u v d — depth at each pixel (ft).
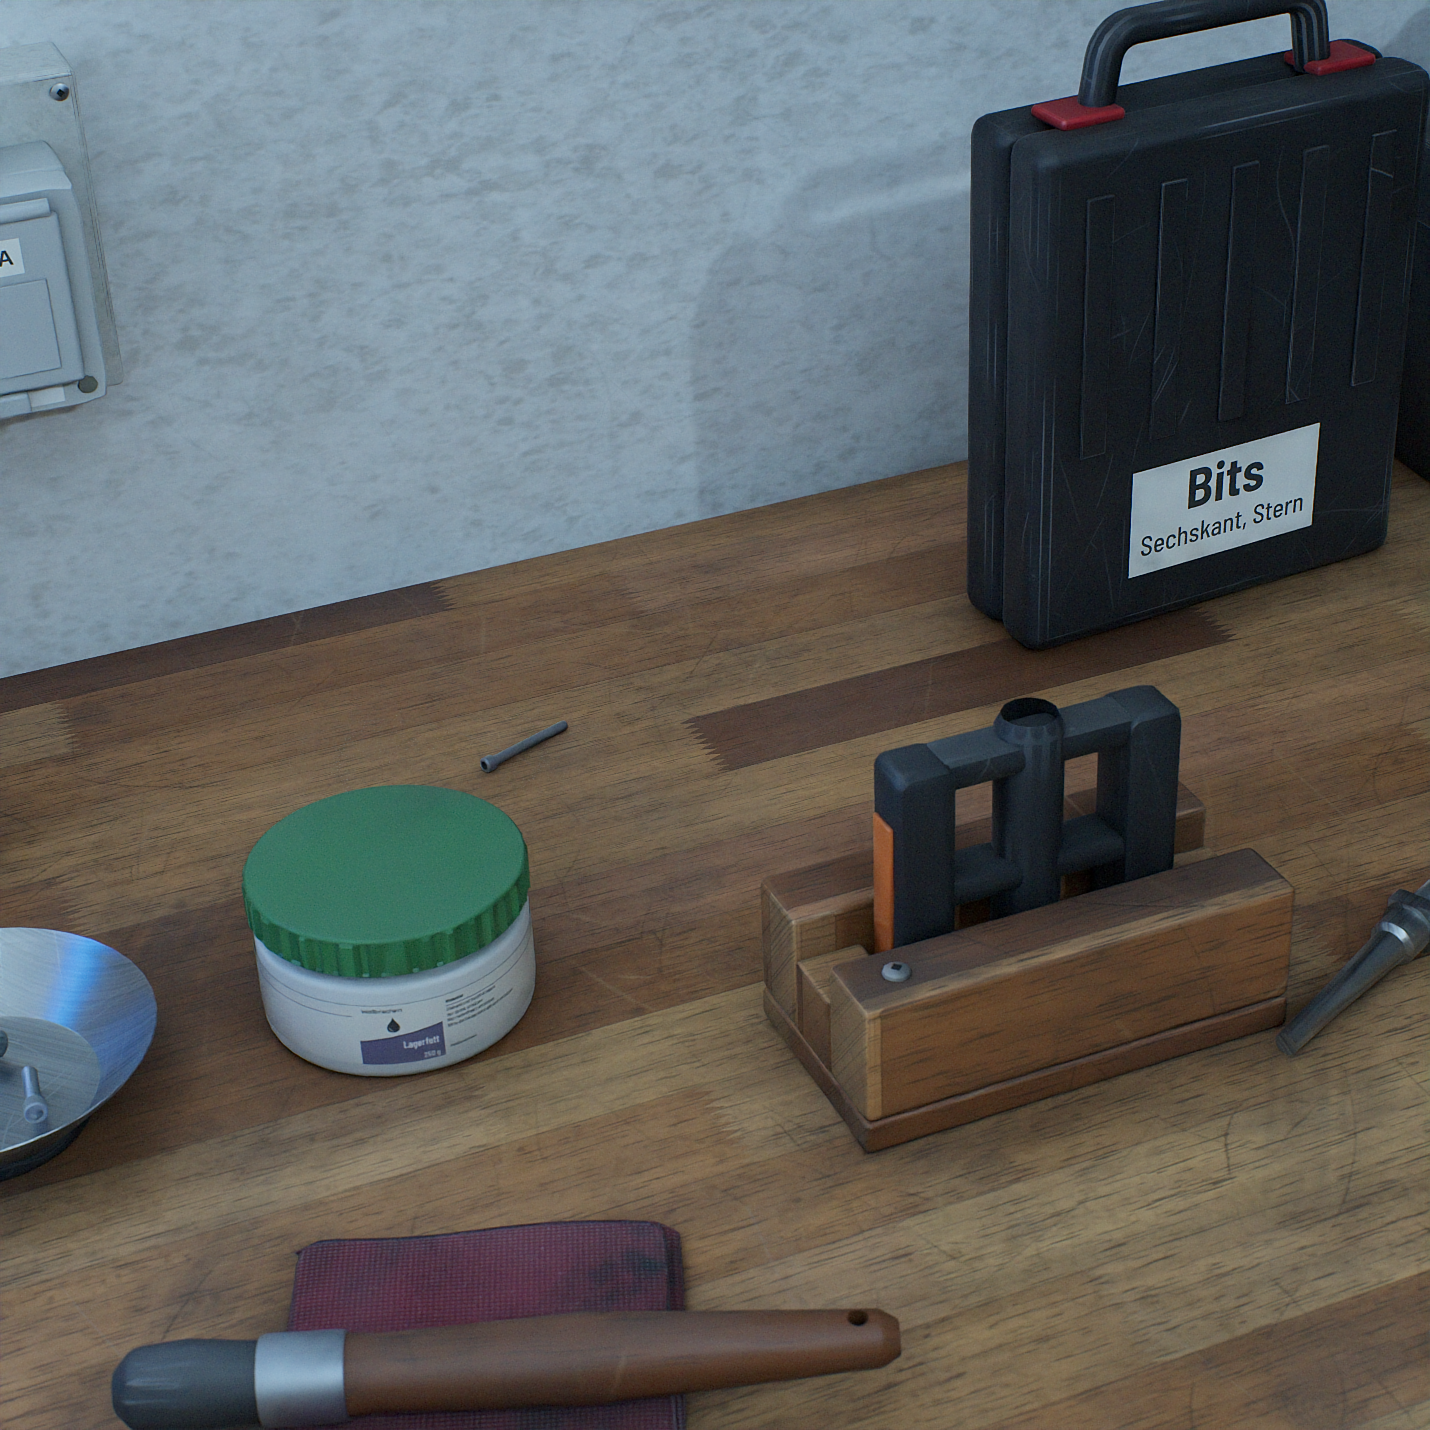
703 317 3.908
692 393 3.959
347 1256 2.601
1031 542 3.509
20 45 3.353
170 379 3.634
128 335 3.583
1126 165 3.292
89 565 3.712
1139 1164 2.727
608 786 3.364
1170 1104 2.805
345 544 3.852
